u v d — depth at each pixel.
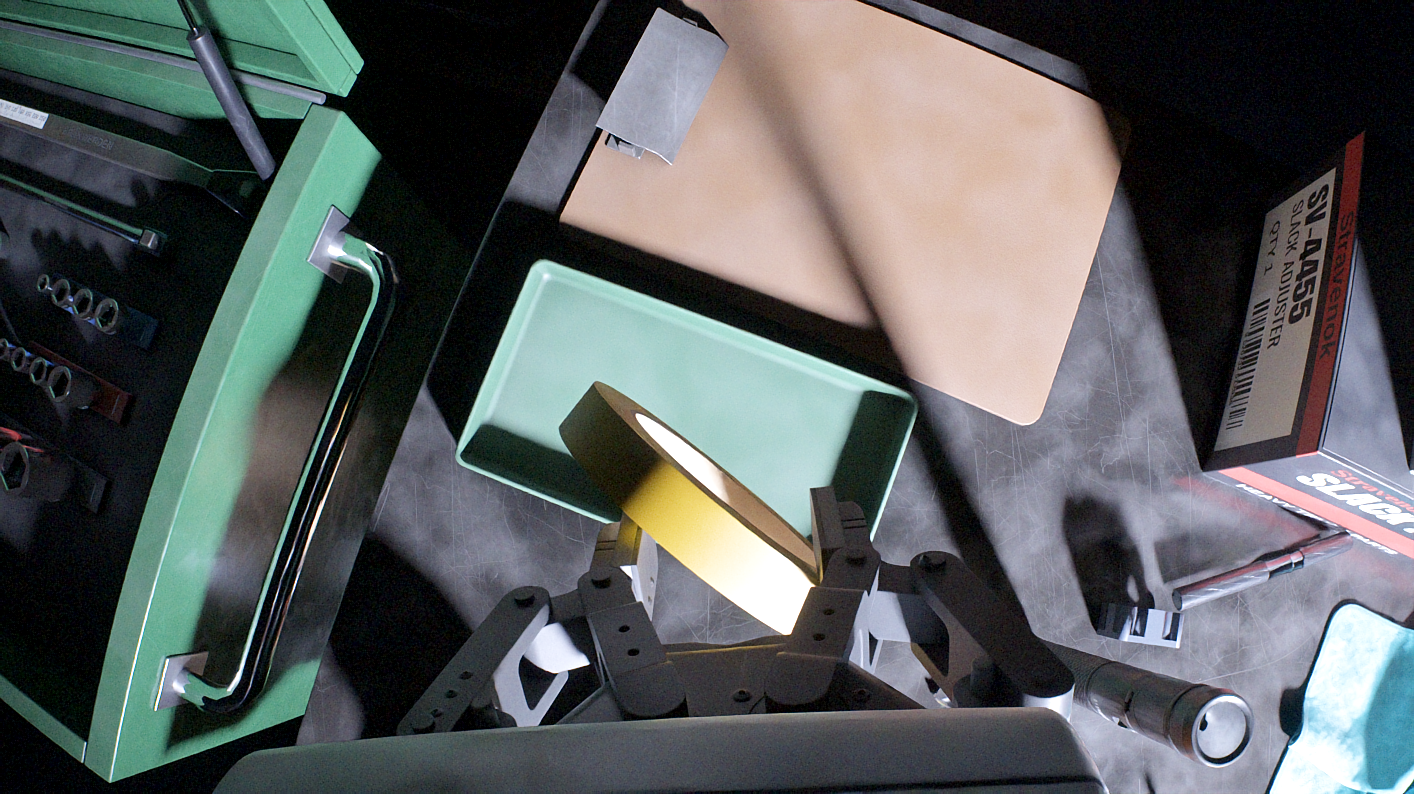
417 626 0.521
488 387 0.520
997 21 1.611
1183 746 0.282
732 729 0.056
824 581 0.208
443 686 0.182
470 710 0.177
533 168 0.556
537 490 0.509
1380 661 0.514
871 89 0.560
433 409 0.537
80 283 0.653
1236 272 0.550
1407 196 0.422
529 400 0.535
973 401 0.535
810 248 0.546
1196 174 0.558
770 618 0.240
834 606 0.189
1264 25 1.622
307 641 0.813
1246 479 0.503
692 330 0.540
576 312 0.542
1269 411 0.468
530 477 0.529
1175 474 0.533
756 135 0.556
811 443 0.532
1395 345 0.411
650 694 0.164
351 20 1.398
